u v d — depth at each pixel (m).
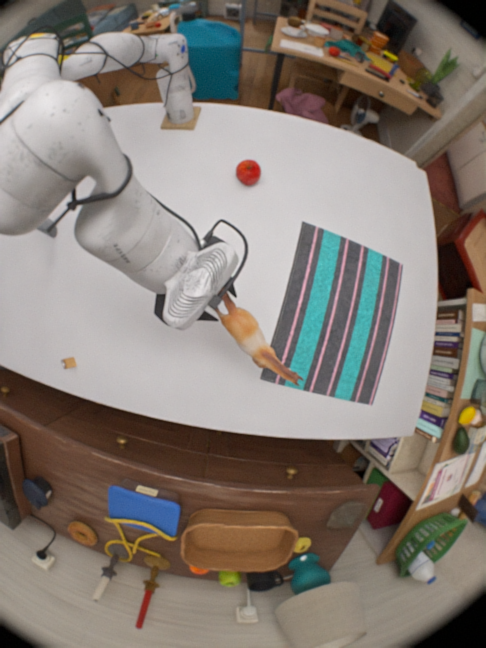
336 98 1.437
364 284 0.635
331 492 0.494
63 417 0.650
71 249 0.645
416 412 0.624
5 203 0.088
